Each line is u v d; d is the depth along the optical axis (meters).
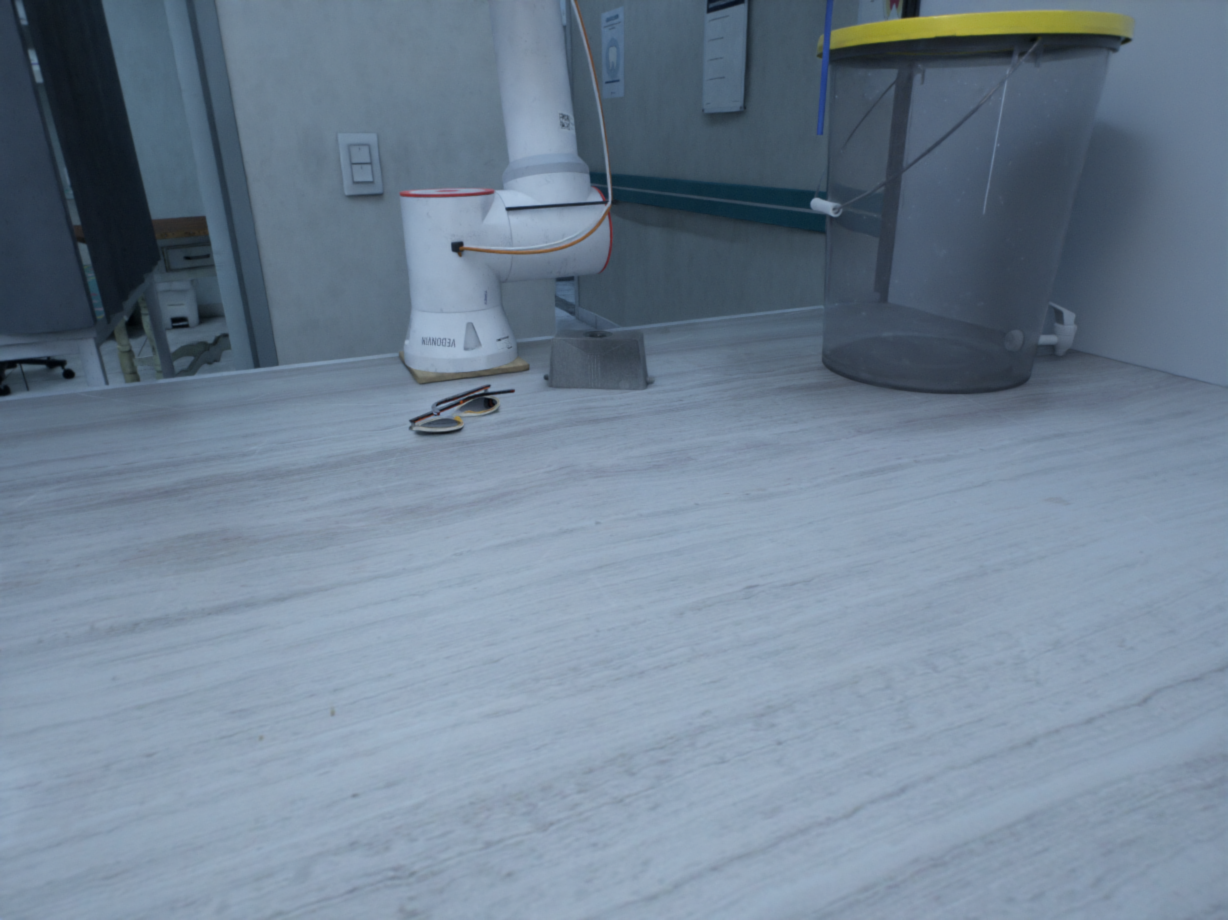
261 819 0.356
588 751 0.393
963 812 0.354
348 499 0.673
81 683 0.448
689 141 3.681
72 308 1.664
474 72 1.587
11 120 1.522
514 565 0.565
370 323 1.670
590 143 4.734
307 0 1.436
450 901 0.317
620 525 0.620
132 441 0.811
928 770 0.378
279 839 0.346
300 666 0.460
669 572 0.553
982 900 0.314
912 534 0.600
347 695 0.435
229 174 1.472
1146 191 0.973
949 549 0.577
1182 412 0.847
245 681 0.448
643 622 0.496
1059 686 0.434
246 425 0.852
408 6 1.503
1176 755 0.385
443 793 0.369
